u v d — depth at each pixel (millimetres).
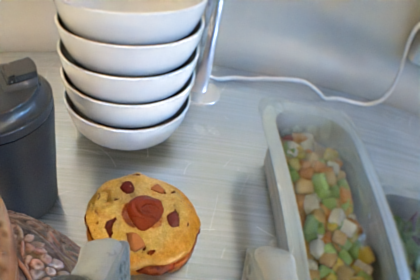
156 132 331
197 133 396
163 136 345
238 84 454
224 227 323
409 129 410
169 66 277
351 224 252
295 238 240
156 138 341
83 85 302
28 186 284
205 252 310
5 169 256
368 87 434
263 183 352
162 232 295
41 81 256
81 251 95
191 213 309
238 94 440
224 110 420
